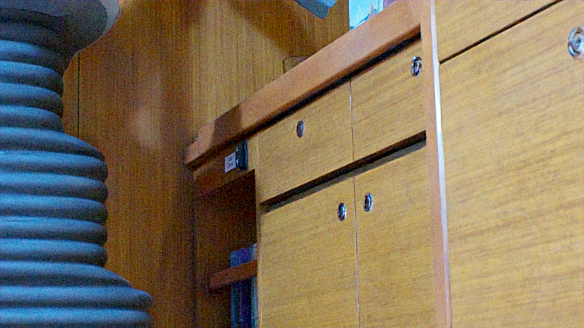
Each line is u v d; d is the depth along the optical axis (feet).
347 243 6.463
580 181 3.888
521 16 4.242
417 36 6.014
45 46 6.556
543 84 4.101
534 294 4.078
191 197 8.731
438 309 4.617
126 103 8.680
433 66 4.757
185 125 8.822
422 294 5.724
